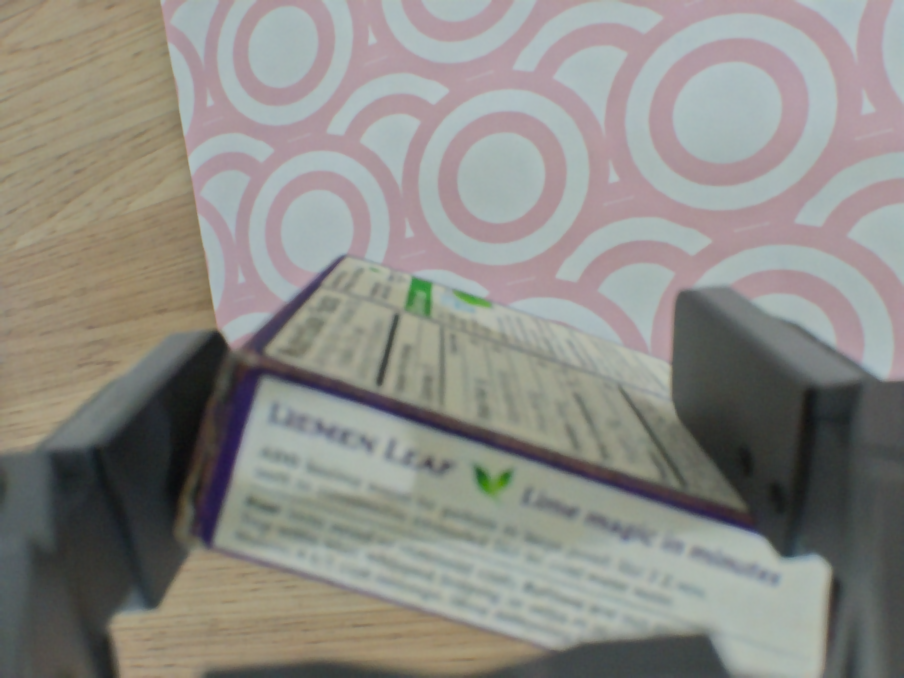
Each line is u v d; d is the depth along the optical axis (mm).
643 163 240
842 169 219
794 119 224
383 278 124
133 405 72
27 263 342
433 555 76
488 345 104
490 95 258
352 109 278
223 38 298
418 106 268
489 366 93
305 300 93
